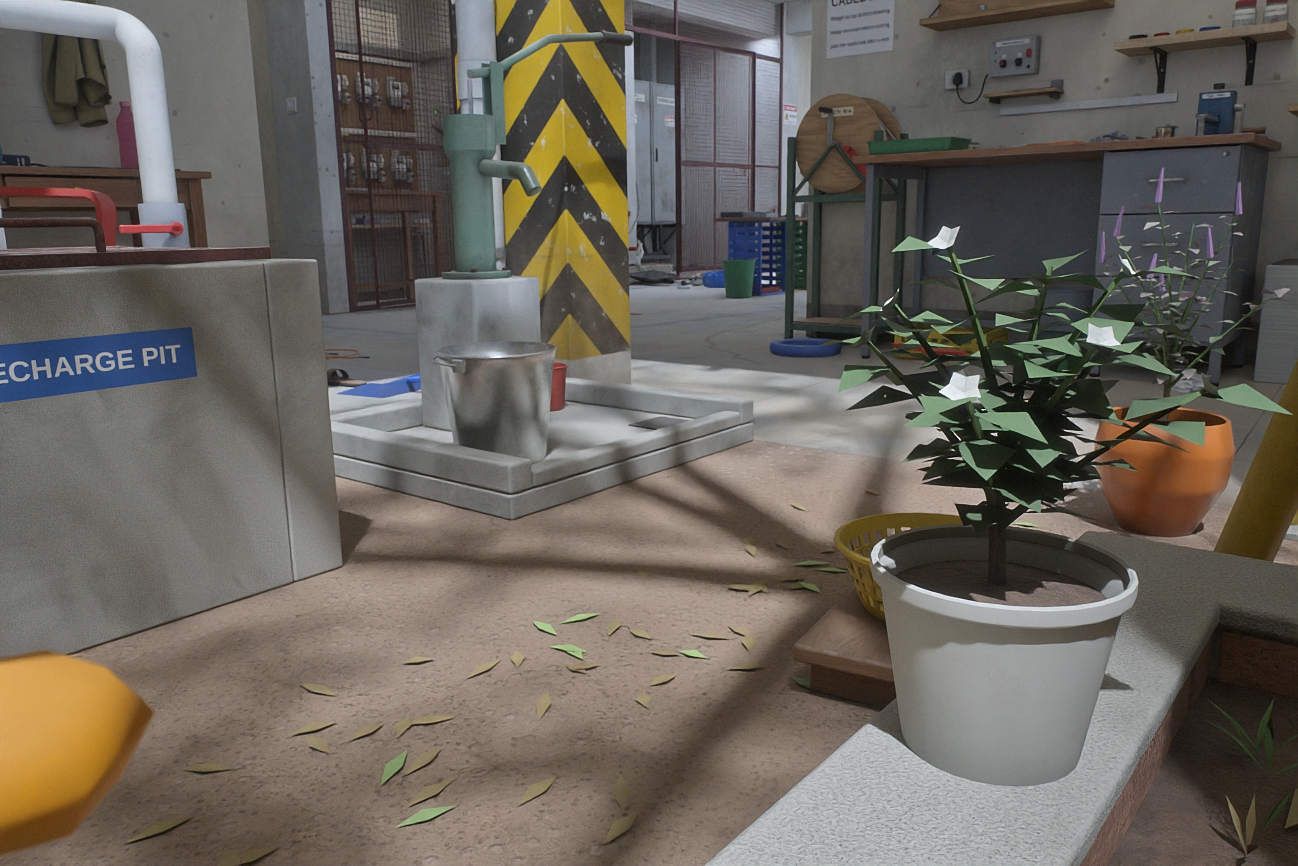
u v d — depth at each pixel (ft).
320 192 20.148
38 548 4.093
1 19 5.861
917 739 1.418
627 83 30.805
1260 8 11.053
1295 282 10.191
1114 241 10.625
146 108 6.334
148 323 4.335
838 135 13.671
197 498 4.604
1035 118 12.750
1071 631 1.265
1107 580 1.418
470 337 7.540
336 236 20.555
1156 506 5.456
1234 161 9.810
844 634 3.779
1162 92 11.782
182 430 4.510
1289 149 11.105
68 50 11.369
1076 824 1.264
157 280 4.344
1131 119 12.054
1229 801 1.490
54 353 4.052
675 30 28.454
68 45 11.364
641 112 33.812
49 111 11.802
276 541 4.953
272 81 20.525
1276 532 2.481
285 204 20.992
